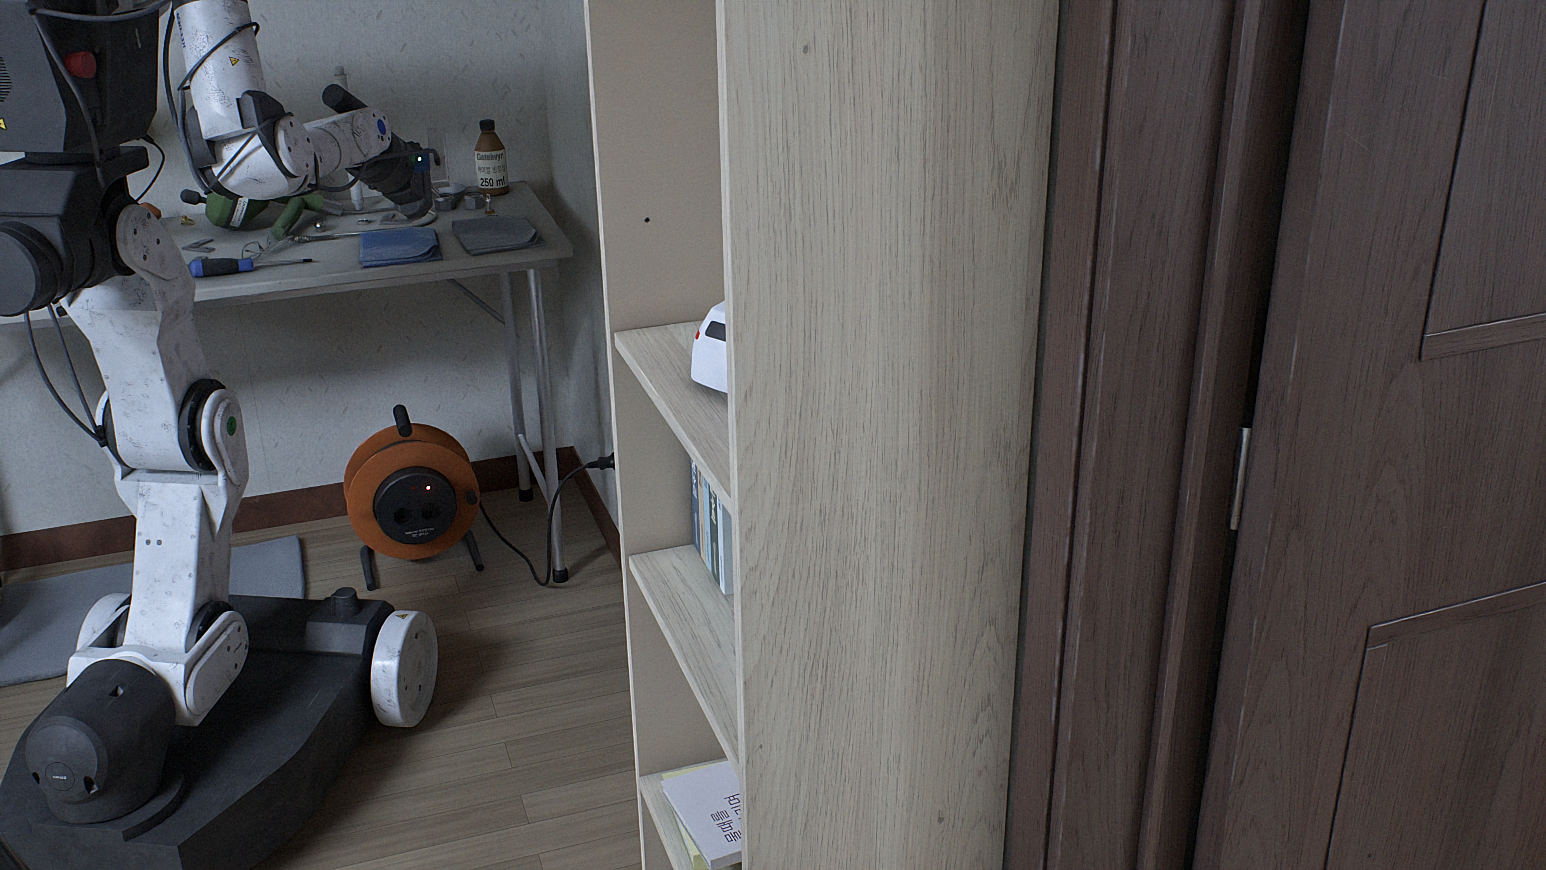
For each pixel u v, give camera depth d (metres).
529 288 2.768
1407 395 1.152
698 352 1.347
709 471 1.218
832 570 1.189
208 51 1.839
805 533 1.166
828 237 1.069
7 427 2.999
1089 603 1.180
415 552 3.065
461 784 2.454
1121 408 1.112
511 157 3.118
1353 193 1.052
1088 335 1.097
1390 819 1.363
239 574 3.068
